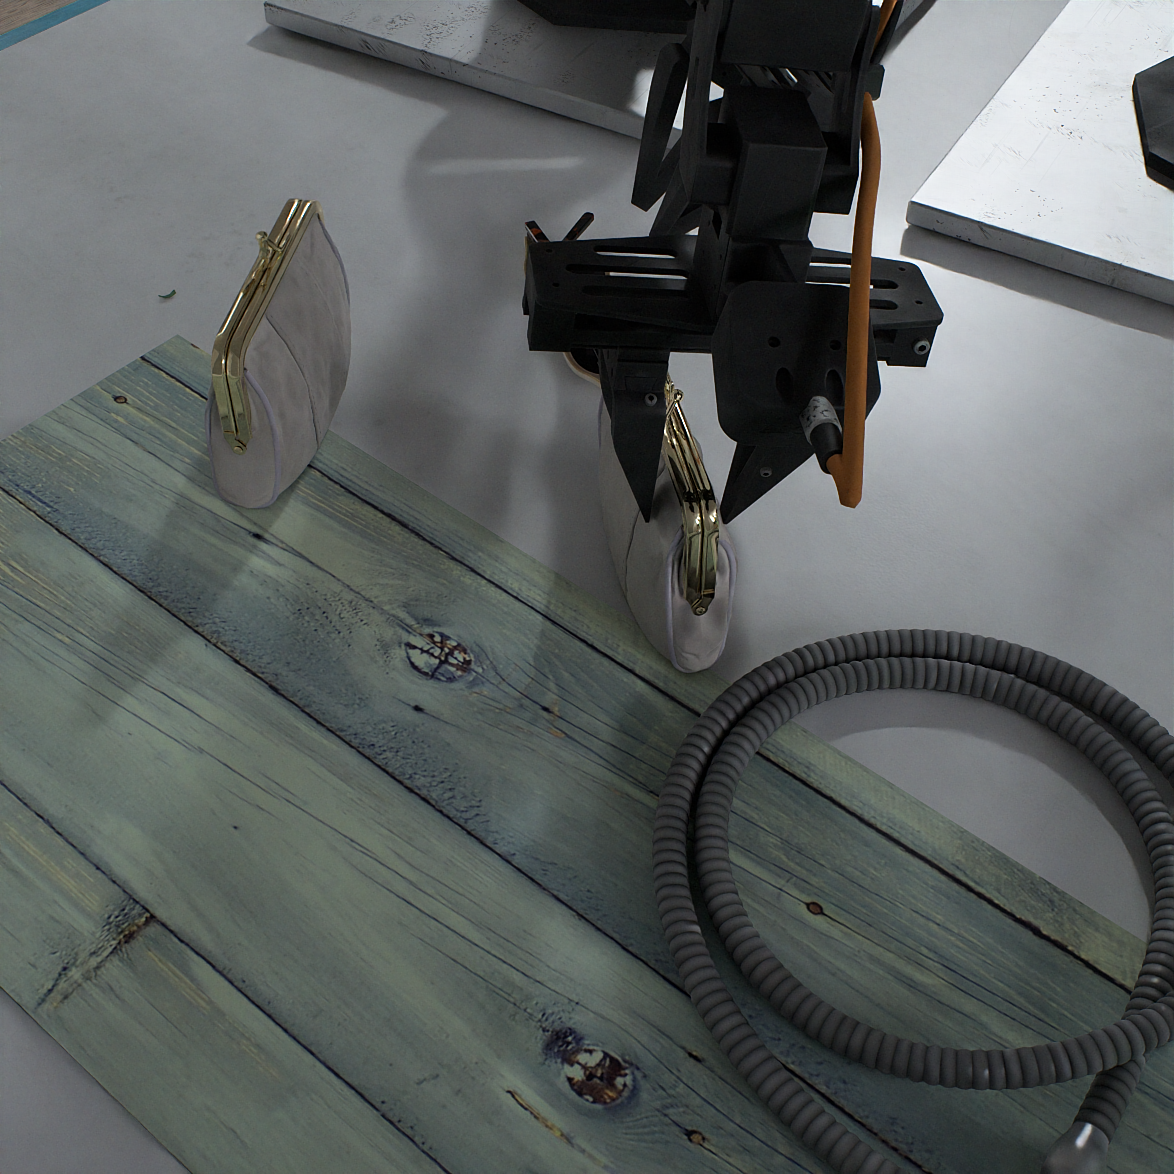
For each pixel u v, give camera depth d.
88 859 0.646
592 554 0.764
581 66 1.027
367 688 0.705
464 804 0.664
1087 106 0.994
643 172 0.852
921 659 0.702
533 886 0.637
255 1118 0.573
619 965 0.614
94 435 0.817
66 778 0.673
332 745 0.684
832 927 0.625
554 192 0.966
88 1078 0.587
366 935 0.623
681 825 0.642
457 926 0.625
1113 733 0.691
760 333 0.527
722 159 0.555
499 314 0.887
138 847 0.650
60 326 0.881
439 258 0.921
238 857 0.647
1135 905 0.634
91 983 0.609
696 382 0.848
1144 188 0.934
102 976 0.611
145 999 0.605
